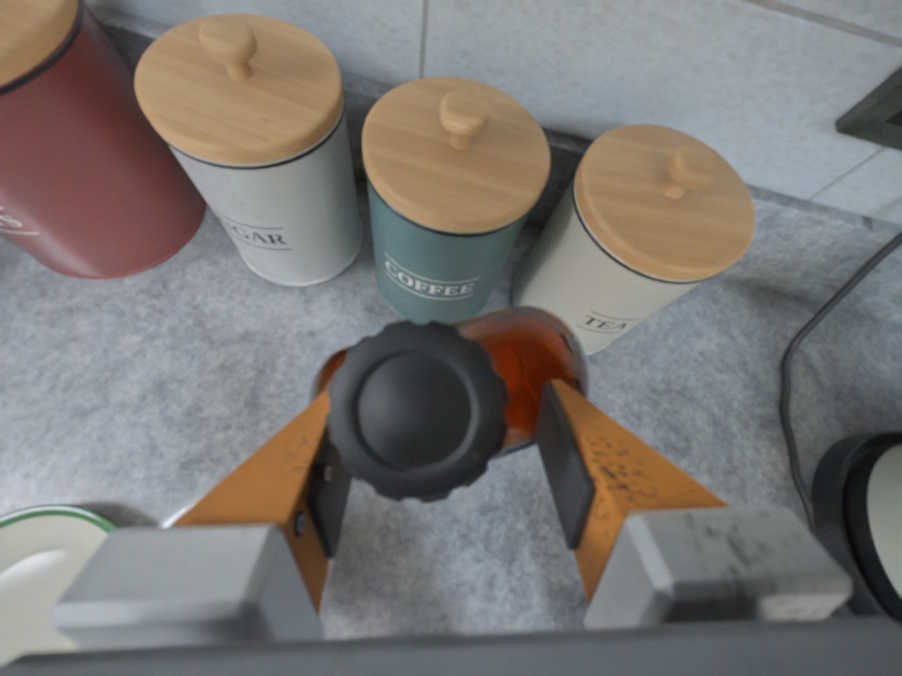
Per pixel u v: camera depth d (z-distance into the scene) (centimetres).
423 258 23.2
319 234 27.4
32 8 18.6
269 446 7.2
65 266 28.8
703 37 22.1
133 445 27.0
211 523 5.8
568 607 26.9
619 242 20.3
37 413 26.9
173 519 17.9
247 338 30.6
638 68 24.3
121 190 25.5
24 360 28.0
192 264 32.2
